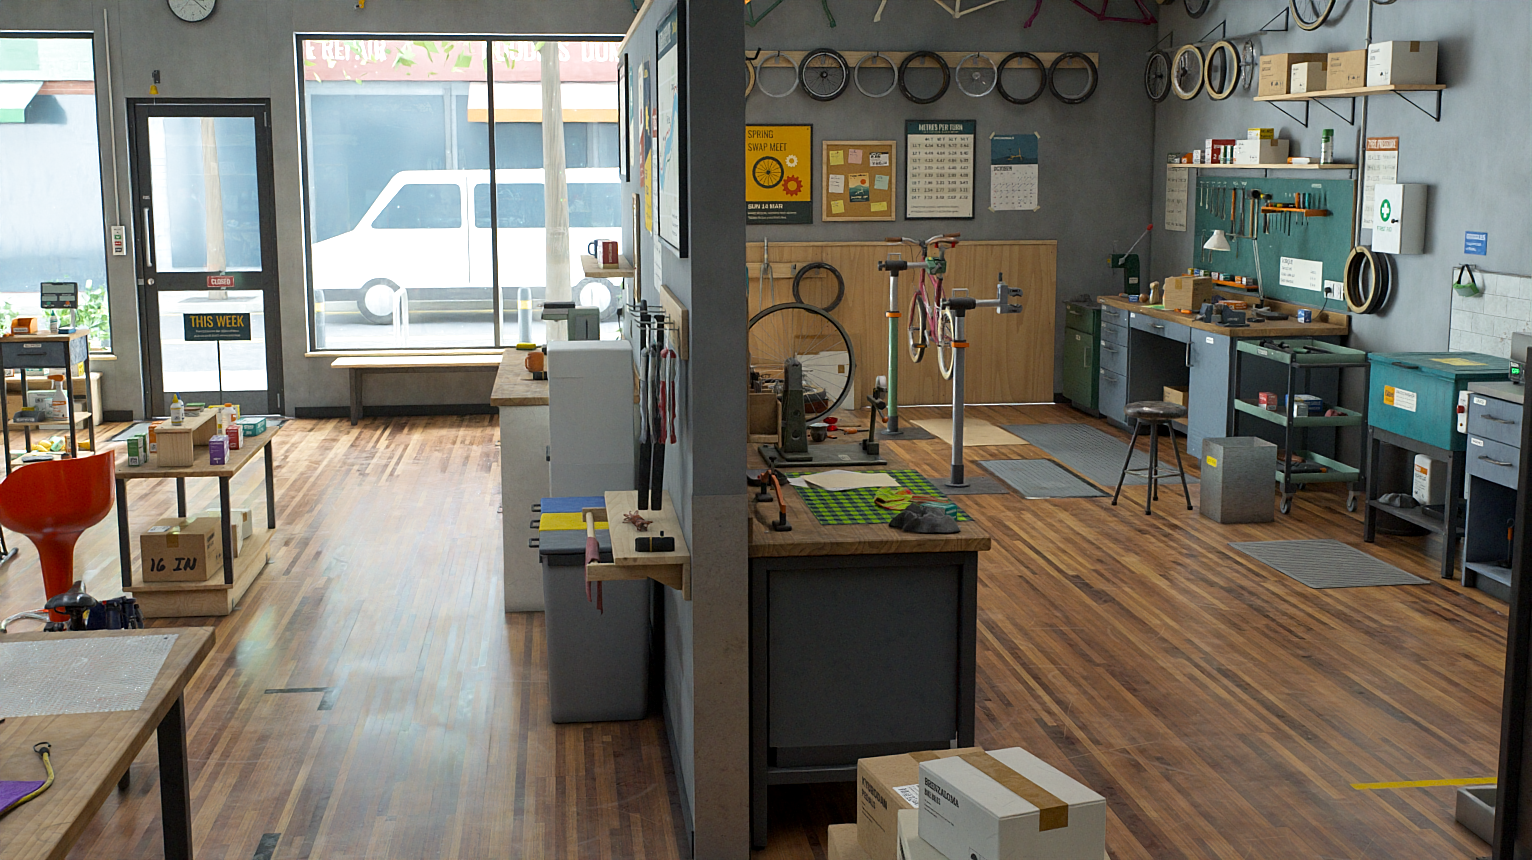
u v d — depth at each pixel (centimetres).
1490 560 741.1
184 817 359.6
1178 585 744.6
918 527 454.8
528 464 694.5
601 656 560.6
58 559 540.1
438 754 534.3
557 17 1215.5
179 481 789.7
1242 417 974.0
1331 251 986.3
